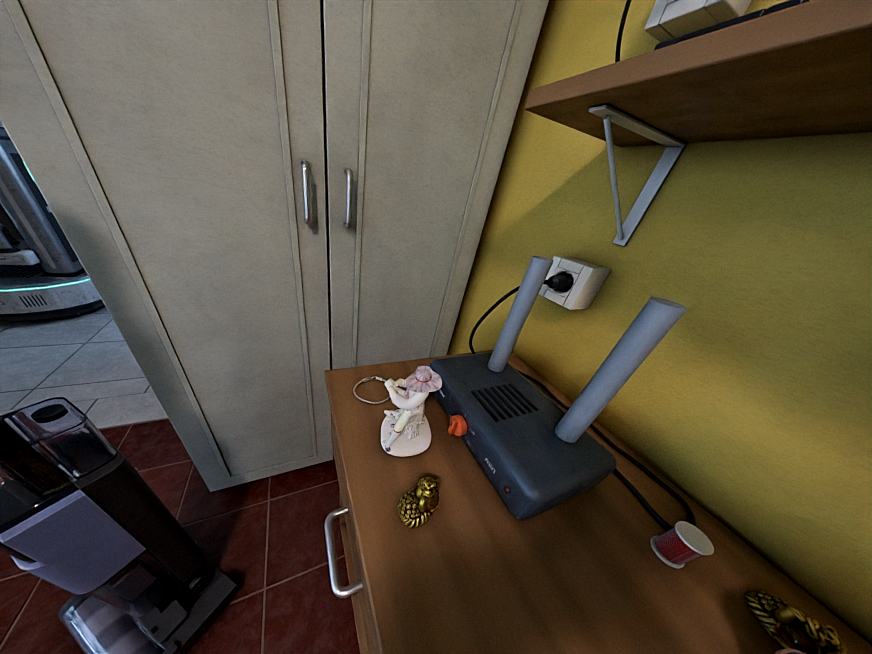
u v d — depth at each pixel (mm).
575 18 441
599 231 437
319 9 364
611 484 351
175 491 887
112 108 344
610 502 328
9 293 1388
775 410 289
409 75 441
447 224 622
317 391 765
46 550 365
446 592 230
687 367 352
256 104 392
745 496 315
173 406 617
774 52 156
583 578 254
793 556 287
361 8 378
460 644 205
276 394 714
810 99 196
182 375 581
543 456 300
